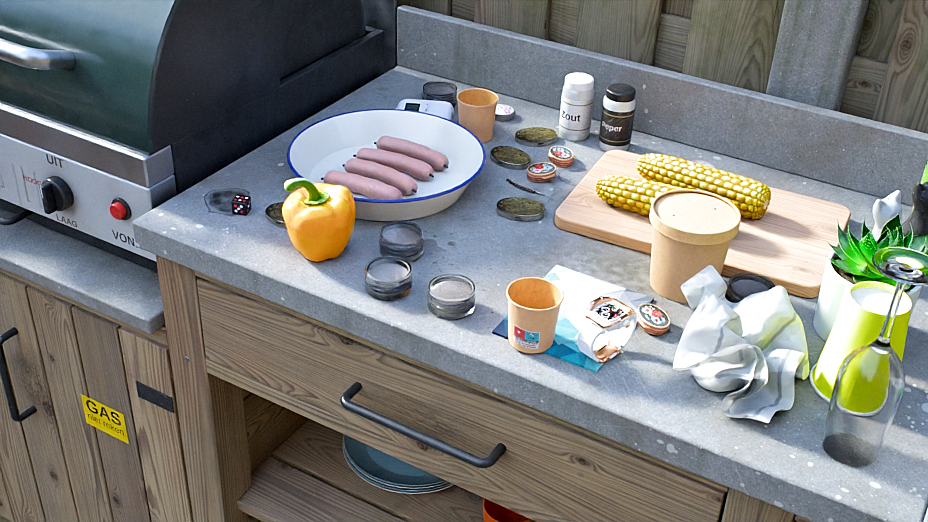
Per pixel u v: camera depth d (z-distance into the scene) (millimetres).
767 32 1524
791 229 1360
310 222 1237
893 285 1134
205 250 1305
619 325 1108
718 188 1372
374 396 1305
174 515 1693
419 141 1540
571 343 1169
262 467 1701
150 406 1579
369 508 1636
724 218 1217
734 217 1220
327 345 1306
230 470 1597
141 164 1362
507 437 1217
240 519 1665
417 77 1757
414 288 1252
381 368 1274
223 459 1571
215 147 1469
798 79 1506
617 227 1349
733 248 1317
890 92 1476
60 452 1790
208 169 1470
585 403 1099
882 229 1169
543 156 1541
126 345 1536
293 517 1616
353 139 1533
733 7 1533
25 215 1587
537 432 1189
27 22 1408
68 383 1671
